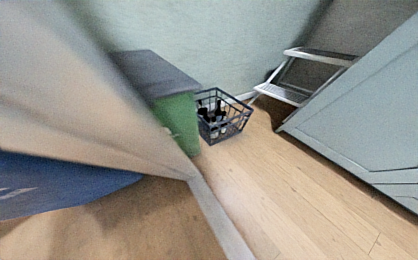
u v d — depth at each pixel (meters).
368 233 0.407
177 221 0.420
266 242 0.386
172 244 0.378
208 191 0.313
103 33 0.318
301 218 0.434
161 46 0.406
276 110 0.914
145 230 0.401
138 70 0.226
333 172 0.563
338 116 0.417
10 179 0.182
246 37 0.535
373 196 0.492
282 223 0.422
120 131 0.056
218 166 0.572
